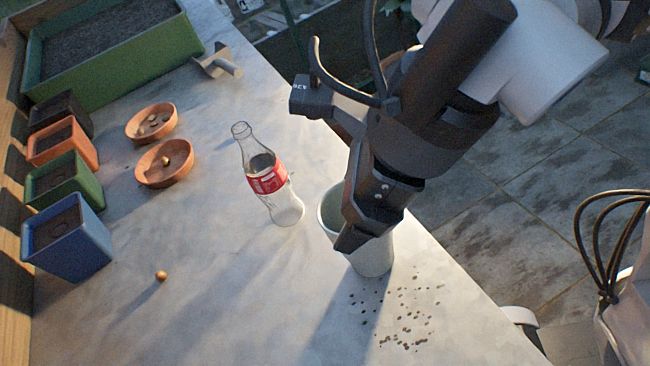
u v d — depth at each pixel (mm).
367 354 468
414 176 357
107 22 1238
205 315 560
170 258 647
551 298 1309
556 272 1358
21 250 611
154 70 1060
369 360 463
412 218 573
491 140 1810
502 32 240
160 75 1074
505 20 231
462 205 1630
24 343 599
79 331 601
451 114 307
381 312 496
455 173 1745
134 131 915
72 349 583
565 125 1756
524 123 283
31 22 1298
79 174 711
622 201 535
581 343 1051
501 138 1802
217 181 738
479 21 233
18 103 1010
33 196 724
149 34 1010
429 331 466
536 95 261
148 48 1026
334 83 287
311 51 305
